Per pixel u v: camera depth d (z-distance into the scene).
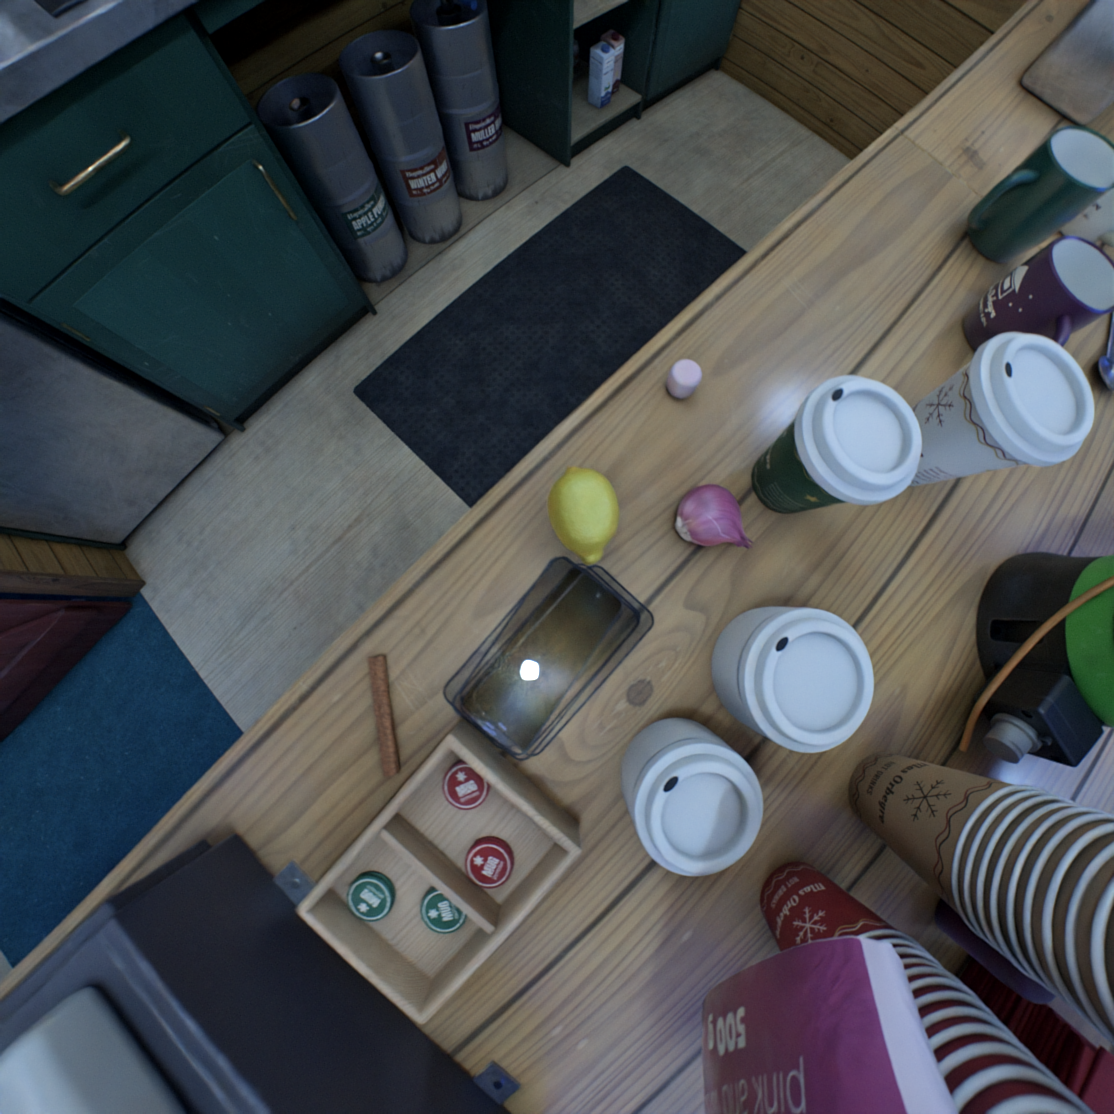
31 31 0.481
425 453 1.311
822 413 0.221
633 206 1.479
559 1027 0.256
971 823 0.180
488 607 0.304
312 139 0.910
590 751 0.289
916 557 0.313
